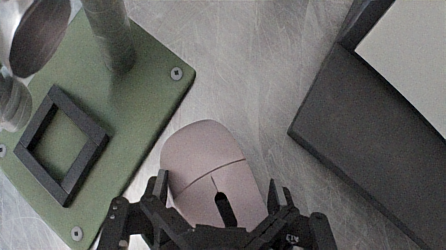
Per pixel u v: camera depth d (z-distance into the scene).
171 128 0.357
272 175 0.358
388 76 0.351
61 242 0.321
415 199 0.348
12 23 0.103
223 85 0.373
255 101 0.373
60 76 0.342
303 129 0.350
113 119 0.339
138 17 0.379
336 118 0.357
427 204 0.348
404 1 0.266
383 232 0.357
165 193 0.262
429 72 0.302
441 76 0.293
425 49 0.286
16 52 0.110
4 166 0.315
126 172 0.330
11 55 0.108
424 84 0.319
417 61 0.305
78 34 0.353
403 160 0.355
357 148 0.352
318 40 0.396
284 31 0.394
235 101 0.370
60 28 0.130
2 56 0.109
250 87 0.375
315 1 0.407
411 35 0.288
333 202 0.358
